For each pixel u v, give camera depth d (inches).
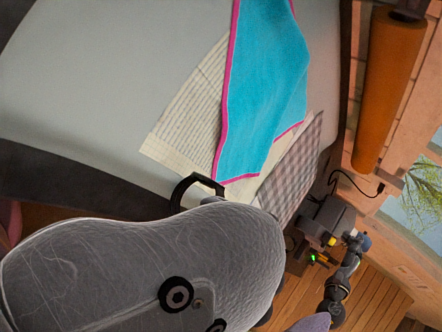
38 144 2.44
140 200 5.84
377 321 65.00
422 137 11.28
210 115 5.19
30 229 26.19
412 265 41.59
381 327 64.52
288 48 4.06
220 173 7.71
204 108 4.81
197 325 2.27
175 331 2.12
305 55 4.41
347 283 16.96
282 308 79.80
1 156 1.97
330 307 16.45
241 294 2.45
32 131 2.13
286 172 12.24
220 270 2.07
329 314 16.29
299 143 10.81
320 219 29.58
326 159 17.94
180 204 7.37
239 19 2.43
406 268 46.48
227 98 4.94
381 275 62.35
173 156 5.51
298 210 20.80
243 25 2.67
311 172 16.28
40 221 27.07
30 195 3.03
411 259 38.65
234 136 6.34
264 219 2.28
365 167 17.79
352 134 17.61
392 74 5.09
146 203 6.11
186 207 7.75
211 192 8.24
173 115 4.34
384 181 20.25
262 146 8.18
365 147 14.35
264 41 3.51
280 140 9.25
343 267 17.43
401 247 38.98
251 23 2.68
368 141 13.20
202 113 4.93
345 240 19.02
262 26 2.90
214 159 6.86
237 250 2.09
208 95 4.48
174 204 7.15
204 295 2.06
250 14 2.36
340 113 12.75
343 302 69.88
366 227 43.45
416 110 8.00
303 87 6.52
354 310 68.44
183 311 2.02
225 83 4.38
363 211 36.65
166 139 4.84
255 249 2.21
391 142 14.06
